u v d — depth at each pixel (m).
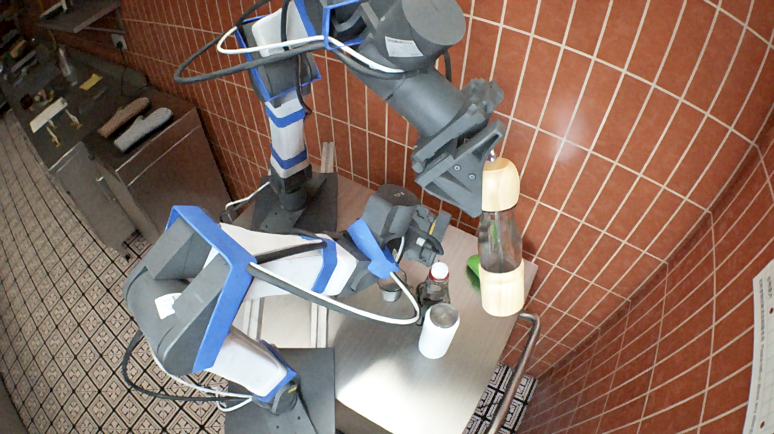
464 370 0.669
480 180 0.365
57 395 1.382
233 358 0.370
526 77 0.741
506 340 0.707
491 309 0.461
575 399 1.027
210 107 1.516
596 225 0.892
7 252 1.948
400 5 0.253
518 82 0.760
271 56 0.312
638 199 0.769
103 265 1.969
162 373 1.590
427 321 0.593
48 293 1.789
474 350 0.695
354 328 0.723
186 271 0.309
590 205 0.864
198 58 1.314
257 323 0.690
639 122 0.654
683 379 0.508
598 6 0.552
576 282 1.069
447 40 0.265
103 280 1.900
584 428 0.831
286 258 0.356
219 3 1.043
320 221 0.844
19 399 1.272
